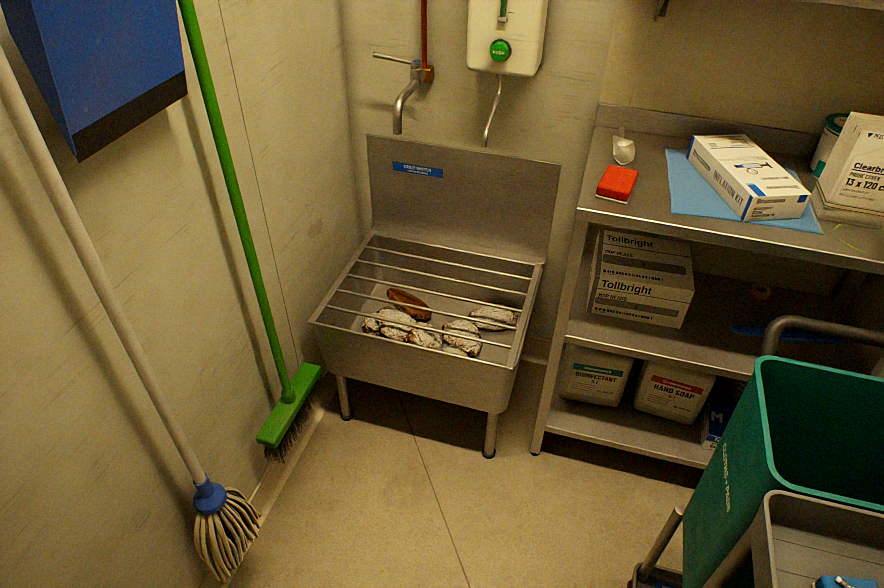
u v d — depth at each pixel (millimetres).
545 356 2085
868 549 723
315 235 1633
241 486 1499
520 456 1797
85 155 764
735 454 905
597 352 1616
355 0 1471
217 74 1083
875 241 1123
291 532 1599
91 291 895
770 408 956
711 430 1605
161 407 1009
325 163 1602
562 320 1414
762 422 803
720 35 1282
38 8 626
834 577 668
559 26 1371
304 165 1488
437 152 1682
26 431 825
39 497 869
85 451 946
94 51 722
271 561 1536
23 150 736
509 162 1636
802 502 717
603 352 1615
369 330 1801
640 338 1440
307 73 1406
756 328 1368
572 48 1394
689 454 1625
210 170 1123
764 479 766
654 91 1402
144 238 986
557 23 1368
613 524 1631
